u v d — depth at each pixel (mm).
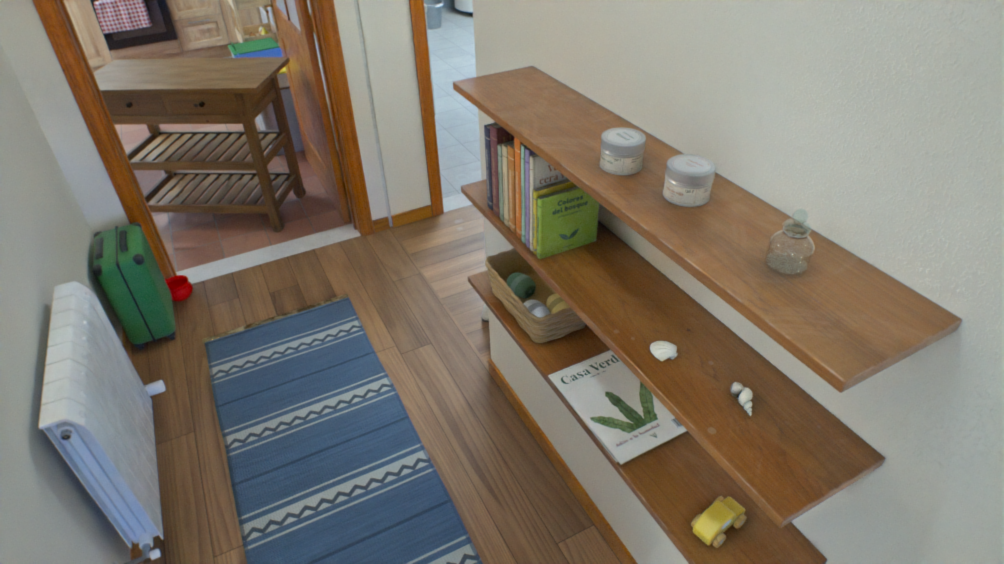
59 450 1550
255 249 3433
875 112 792
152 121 3199
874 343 736
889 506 957
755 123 976
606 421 1373
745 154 1014
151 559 1809
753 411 1015
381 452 2323
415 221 3619
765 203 997
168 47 5830
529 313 1534
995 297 724
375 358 2722
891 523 963
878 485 965
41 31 2354
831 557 1109
